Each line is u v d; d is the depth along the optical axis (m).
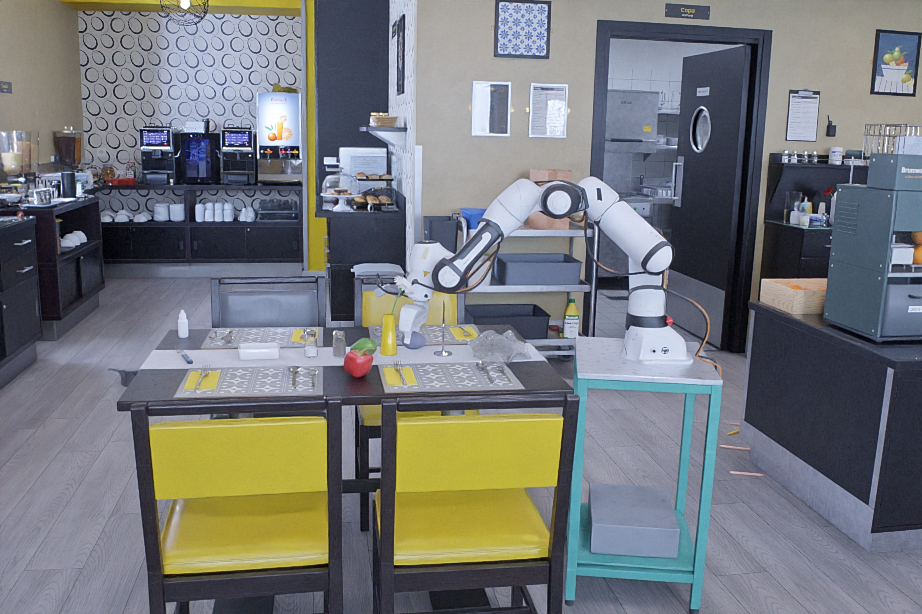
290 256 8.255
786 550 2.975
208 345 2.658
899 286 2.929
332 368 2.454
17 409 4.260
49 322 5.615
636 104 7.647
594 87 5.205
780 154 5.479
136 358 5.273
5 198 5.458
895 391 2.786
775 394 3.519
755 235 5.587
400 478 1.887
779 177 5.390
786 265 5.330
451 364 2.507
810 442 3.263
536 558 2.156
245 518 2.130
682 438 2.896
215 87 8.359
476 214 4.796
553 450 1.919
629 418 4.367
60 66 7.465
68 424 4.069
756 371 3.675
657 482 3.559
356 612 2.540
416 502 2.243
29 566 2.733
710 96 5.877
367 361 2.348
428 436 1.860
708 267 5.958
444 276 2.500
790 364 3.402
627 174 8.395
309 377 2.341
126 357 5.289
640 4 5.155
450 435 1.867
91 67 8.126
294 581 1.963
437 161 5.150
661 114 8.455
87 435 3.932
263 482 1.861
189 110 8.363
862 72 5.488
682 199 6.371
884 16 5.433
